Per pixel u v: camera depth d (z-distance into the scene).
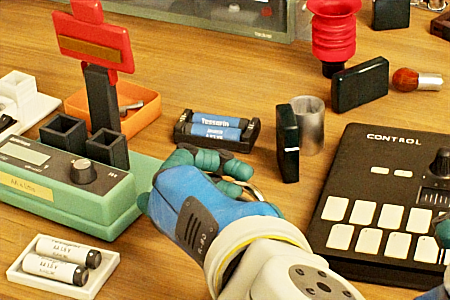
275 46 1.075
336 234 0.798
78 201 0.823
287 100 0.992
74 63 1.065
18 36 1.117
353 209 0.822
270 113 0.976
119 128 0.893
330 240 0.793
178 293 0.784
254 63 1.050
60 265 0.789
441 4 1.116
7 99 0.973
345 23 0.981
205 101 0.997
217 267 0.640
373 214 0.817
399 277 0.771
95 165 0.844
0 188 0.869
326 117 0.966
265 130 0.953
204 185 0.703
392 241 0.789
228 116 0.943
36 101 0.995
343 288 0.597
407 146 0.889
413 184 0.846
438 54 1.049
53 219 0.850
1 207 0.878
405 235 0.794
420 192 0.838
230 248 0.636
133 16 1.141
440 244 0.571
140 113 0.949
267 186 0.886
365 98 0.974
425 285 0.768
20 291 0.793
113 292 0.788
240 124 0.935
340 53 0.991
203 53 1.070
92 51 0.845
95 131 0.897
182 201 0.700
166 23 1.125
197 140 0.931
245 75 1.032
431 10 1.120
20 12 1.162
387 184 0.847
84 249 0.803
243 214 0.666
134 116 0.943
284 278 0.574
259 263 0.619
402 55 1.051
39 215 0.858
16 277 0.796
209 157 0.782
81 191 0.818
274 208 0.667
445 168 0.850
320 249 0.787
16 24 1.139
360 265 0.775
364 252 0.782
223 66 1.048
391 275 0.772
